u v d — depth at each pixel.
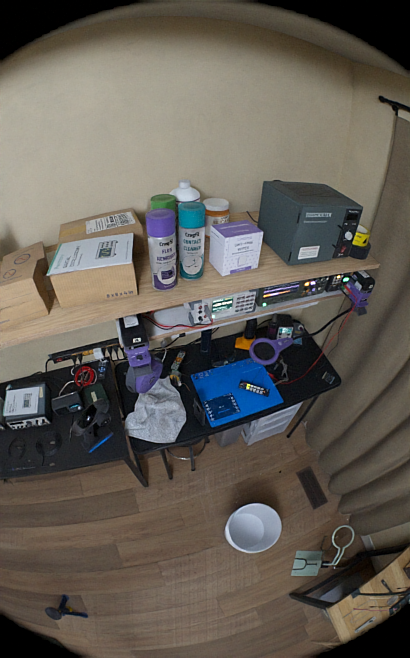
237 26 0.476
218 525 1.576
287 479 1.788
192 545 1.476
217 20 0.442
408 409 1.028
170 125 0.788
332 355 1.556
